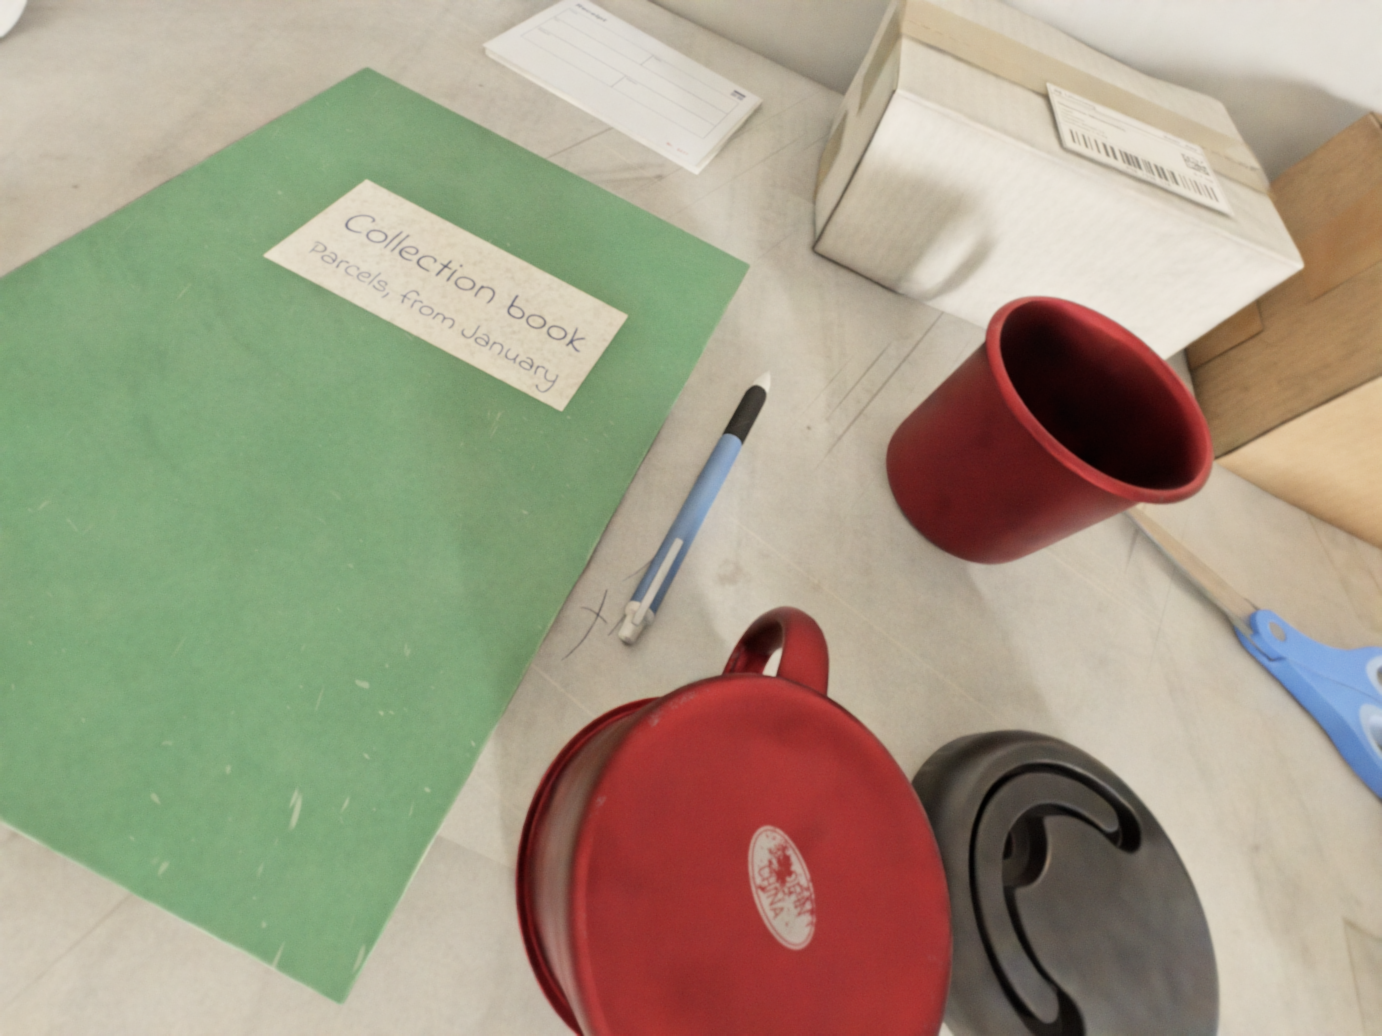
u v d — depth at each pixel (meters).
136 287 0.211
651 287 0.274
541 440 0.221
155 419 0.190
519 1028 0.153
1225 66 0.375
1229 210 0.279
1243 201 0.293
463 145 0.290
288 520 0.185
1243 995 0.201
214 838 0.145
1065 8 0.380
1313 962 0.212
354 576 0.182
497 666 0.179
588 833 0.109
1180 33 0.371
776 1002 0.104
